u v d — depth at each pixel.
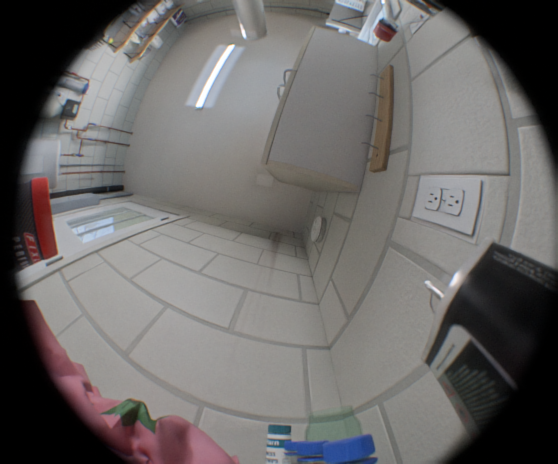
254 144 1.275
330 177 0.406
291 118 0.359
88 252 0.233
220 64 0.911
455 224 0.105
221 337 0.293
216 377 0.188
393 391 0.098
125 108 0.746
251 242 0.955
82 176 0.536
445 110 0.090
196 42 0.690
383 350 0.164
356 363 0.207
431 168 0.148
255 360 0.260
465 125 0.065
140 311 0.235
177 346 0.214
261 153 1.302
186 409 0.096
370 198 0.349
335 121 0.358
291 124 0.364
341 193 0.582
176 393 0.116
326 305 0.458
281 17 0.604
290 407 0.161
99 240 0.341
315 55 0.273
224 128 1.215
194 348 0.231
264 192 1.403
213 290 0.448
